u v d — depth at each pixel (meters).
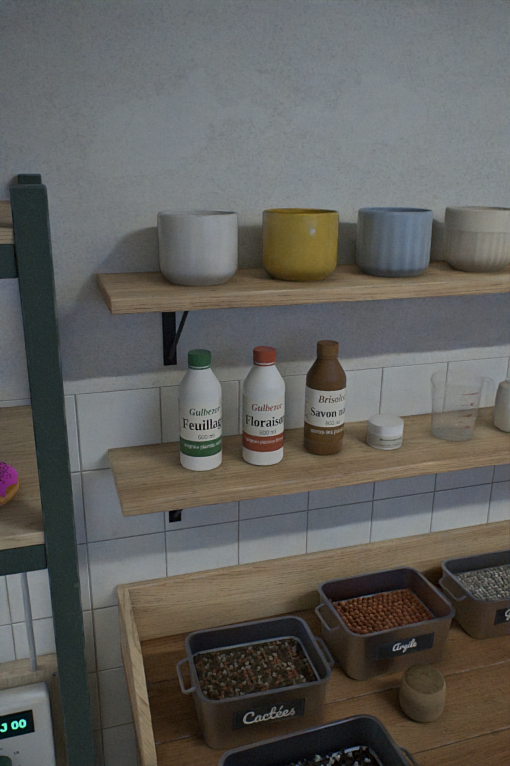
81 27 1.020
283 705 1.113
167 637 1.376
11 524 0.788
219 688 1.149
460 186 1.288
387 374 1.366
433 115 1.228
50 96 1.036
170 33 1.059
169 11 1.049
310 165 1.189
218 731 1.098
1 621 1.281
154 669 1.290
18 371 1.150
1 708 0.831
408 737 1.145
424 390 1.404
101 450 1.235
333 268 1.090
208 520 1.347
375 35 1.153
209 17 1.068
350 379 1.344
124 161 1.097
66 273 1.124
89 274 1.135
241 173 1.158
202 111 1.108
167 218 1.000
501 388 1.309
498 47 1.225
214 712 1.081
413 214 1.083
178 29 1.060
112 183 1.102
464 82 1.226
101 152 1.082
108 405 1.212
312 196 1.208
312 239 1.046
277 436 1.162
